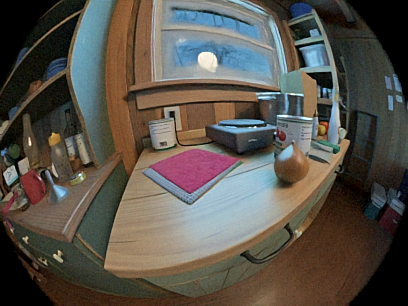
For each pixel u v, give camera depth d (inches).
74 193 7.26
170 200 7.37
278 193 6.70
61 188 6.45
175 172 10.52
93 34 6.45
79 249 4.05
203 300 14.56
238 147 12.50
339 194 33.83
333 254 12.31
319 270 11.06
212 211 6.25
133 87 15.94
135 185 9.19
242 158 12.69
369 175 18.25
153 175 10.44
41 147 10.89
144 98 18.52
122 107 18.15
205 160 12.47
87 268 4.81
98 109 13.48
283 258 21.54
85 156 12.64
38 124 9.05
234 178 9.21
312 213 27.65
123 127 19.36
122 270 2.70
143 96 18.34
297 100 15.15
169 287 6.50
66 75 5.29
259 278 18.19
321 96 29.02
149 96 18.70
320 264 12.67
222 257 4.11
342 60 18.41
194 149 16.45
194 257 3.72
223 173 9.81
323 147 10.75
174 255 3.81
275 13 16.81
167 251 3.98
